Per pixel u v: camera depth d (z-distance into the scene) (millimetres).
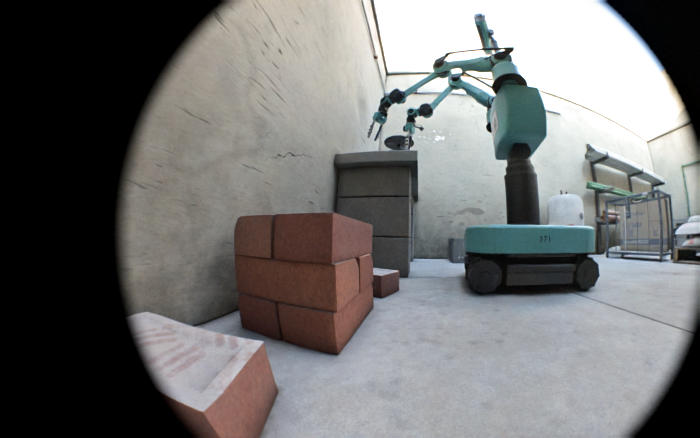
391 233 916
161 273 132
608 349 175
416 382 202
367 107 1347
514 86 600
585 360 176
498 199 1835
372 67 1318
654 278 416
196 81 133
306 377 183
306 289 258
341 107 872
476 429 118
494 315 420
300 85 488
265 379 123
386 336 330
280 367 188
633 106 1840
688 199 962
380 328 364
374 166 933
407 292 651
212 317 236
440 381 202
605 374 129
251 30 192
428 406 158
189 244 201
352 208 926
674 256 550
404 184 921
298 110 519
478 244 619
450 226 1843
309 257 254
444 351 279
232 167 301
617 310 291
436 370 227
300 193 615
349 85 920
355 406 151
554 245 529
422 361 251
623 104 2113
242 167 333
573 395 123
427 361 251
